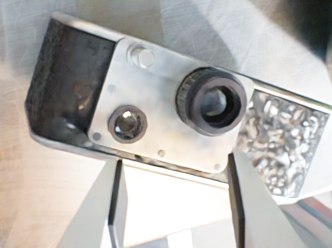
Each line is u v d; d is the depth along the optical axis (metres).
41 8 0.233
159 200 0.268
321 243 0.405
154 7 0.245
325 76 0.275
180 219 0.273
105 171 0.160
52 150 0.248
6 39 0.232
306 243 0.432
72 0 0.236
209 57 0.257
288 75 0.270
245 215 0.137
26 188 0.249
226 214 0.279
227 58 0.260
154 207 0.268
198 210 0.274
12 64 0.235
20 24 0.232
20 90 0.239
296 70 0.270
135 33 0.246
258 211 0.137
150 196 0.266
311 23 0.267
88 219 0.140
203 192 0.273
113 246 0.144
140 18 0.245
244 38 0.260
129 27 0.245
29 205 0.251
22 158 0.246
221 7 0.253
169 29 0.249
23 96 0.240
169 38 0.250
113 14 0.241
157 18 0.247
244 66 0.263
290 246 0.125
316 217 0.458
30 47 0.236
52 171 0.251
